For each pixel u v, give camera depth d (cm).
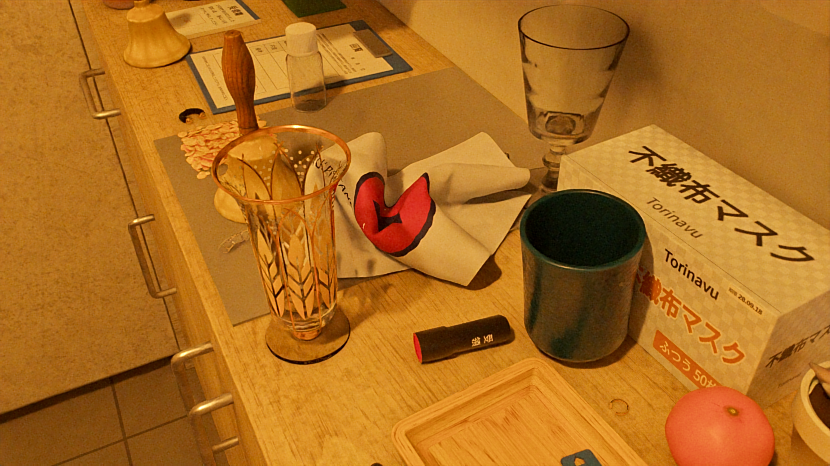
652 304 50.4
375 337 54.3
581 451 45.1
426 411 46.3
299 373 51.7
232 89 59.6
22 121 122.0
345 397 50.0
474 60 84.6
